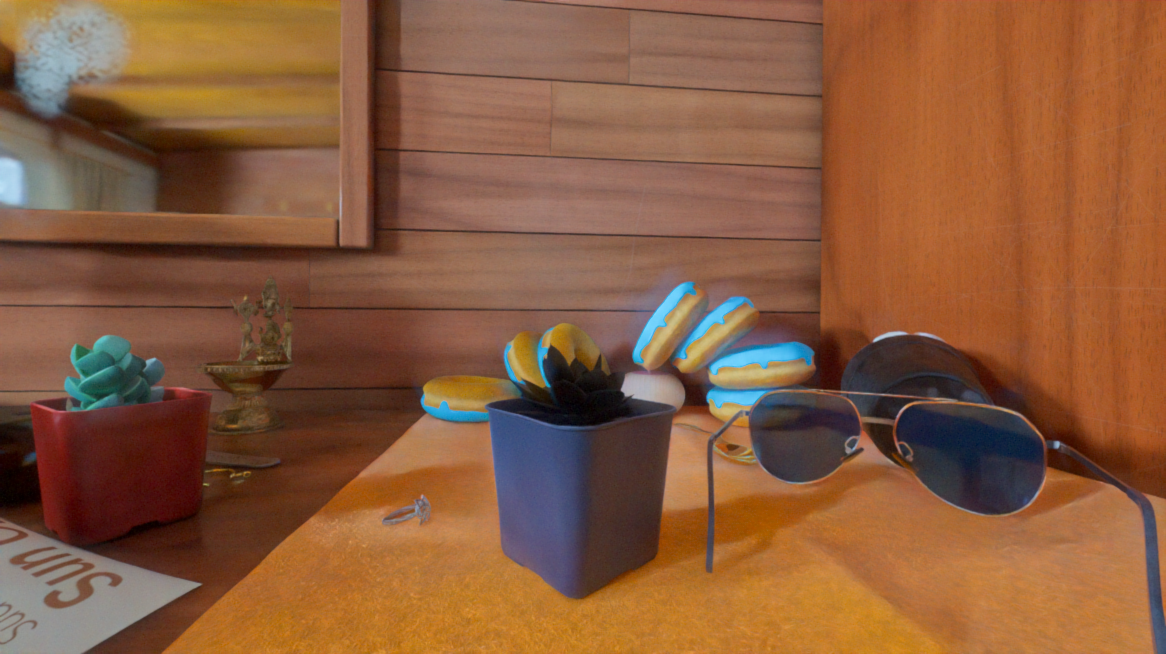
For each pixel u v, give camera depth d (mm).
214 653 139
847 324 529
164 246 502
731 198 569
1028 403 335
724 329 423
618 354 555
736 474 290
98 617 154
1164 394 263
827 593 167
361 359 524
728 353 468
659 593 170
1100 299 293
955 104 395
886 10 473
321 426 440
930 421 257
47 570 163
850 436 275
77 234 474
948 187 401
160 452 224
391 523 218
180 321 505
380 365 527
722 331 423
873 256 489
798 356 410
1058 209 317
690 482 283
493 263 539
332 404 521
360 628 150
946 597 168
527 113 543
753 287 573
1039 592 172
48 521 217
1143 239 272
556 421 174
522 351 466
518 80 542
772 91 575
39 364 490
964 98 387
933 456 255
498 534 215
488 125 539
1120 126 284
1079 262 304
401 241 528
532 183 544
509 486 186
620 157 555
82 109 484
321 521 228
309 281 519
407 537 211
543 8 545
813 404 285
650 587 174
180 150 494
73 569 167
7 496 247
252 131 501
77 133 483
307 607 160
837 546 203
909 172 443
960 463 249
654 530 190
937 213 412
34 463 253
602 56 552
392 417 481
